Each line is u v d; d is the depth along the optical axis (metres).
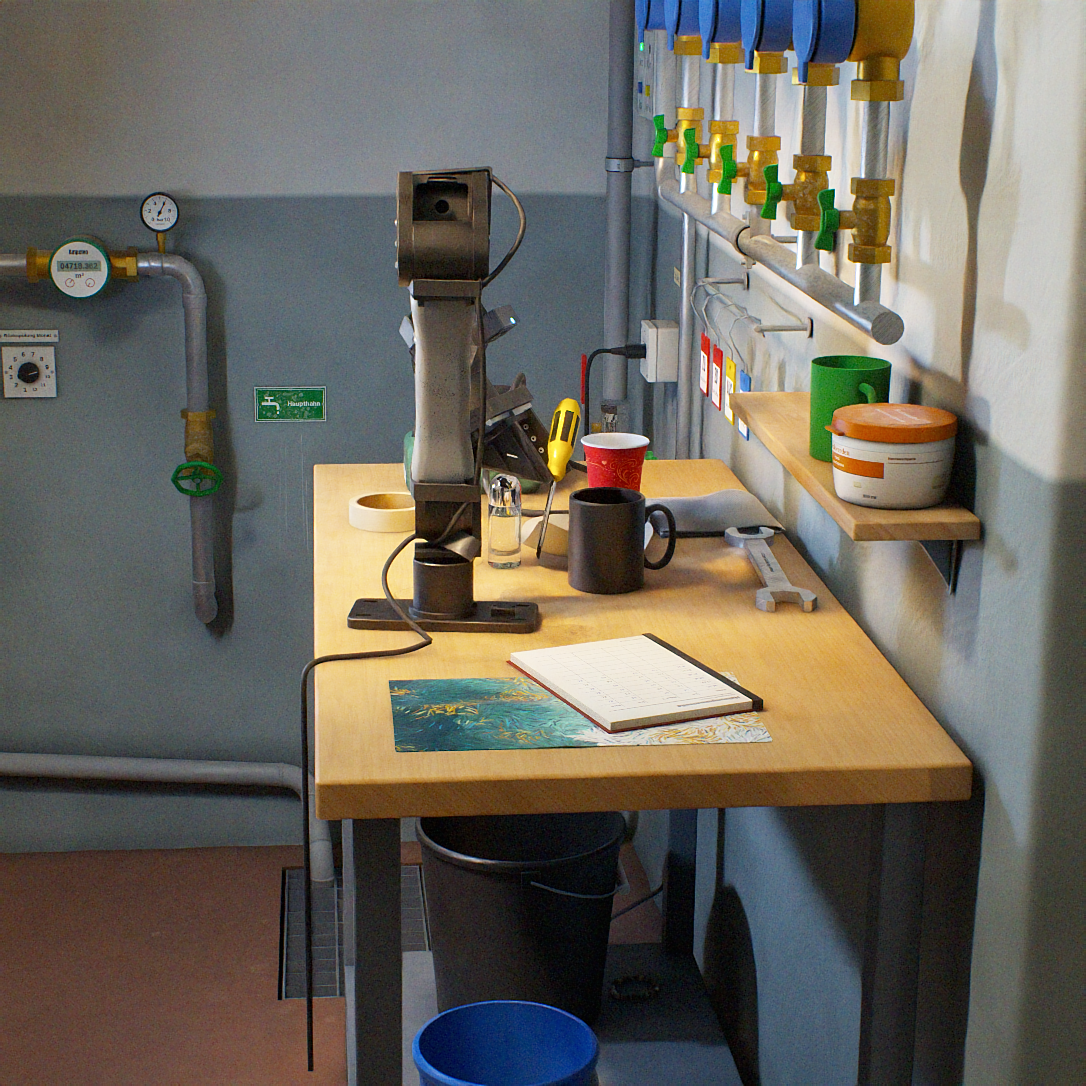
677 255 3.310
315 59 3.497
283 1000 3.264
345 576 2.332
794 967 2.561
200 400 3.514
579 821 2.906
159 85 3.483
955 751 1.830
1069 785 1.699
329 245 3.578
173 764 3.739
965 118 1.838
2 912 3.555
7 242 3.523
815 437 2.006
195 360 3.495
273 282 3.584
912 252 2.008
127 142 3.502
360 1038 1.834
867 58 1.748
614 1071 2.703
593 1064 2.324
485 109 3.545
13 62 3.450
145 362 3.597
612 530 2.255
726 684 1.958
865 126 1.772
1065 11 1.589
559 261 3.624
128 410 3.614
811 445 2.015
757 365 2.729
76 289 3.406
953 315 1.883
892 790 1.803
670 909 3.008
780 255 2.107
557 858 2.932
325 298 3.600
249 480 3.669
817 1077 2.453
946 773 1.804
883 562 2.134
